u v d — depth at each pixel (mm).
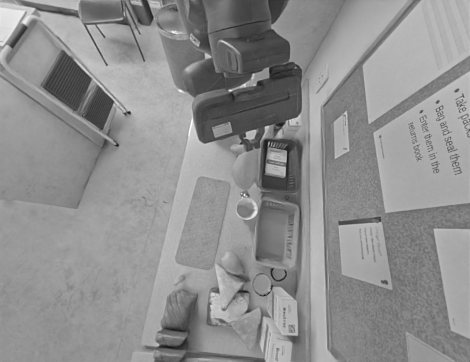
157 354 547
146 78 2098
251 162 376
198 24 273
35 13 1074
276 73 287
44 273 1439
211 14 215
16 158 1087
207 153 876
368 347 382
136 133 1875
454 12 314
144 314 1412
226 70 235
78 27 2248
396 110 400
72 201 1541
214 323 652
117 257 1516
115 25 2309
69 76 1280
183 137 1906
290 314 556
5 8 1045
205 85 557
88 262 1487
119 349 1335
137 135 1869
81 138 1537
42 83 1134
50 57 1193
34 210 1573
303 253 703
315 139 787
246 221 792
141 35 2294
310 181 775
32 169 1186
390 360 335
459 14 306
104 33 2253
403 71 396
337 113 629
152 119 1941
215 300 672
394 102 407
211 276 716
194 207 790
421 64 358
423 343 288
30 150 1157
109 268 1487
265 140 851
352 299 444
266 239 774
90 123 1609
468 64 285
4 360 1265
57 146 1334
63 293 1410
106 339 1346
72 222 1569
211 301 672
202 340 651
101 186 1682
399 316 331
